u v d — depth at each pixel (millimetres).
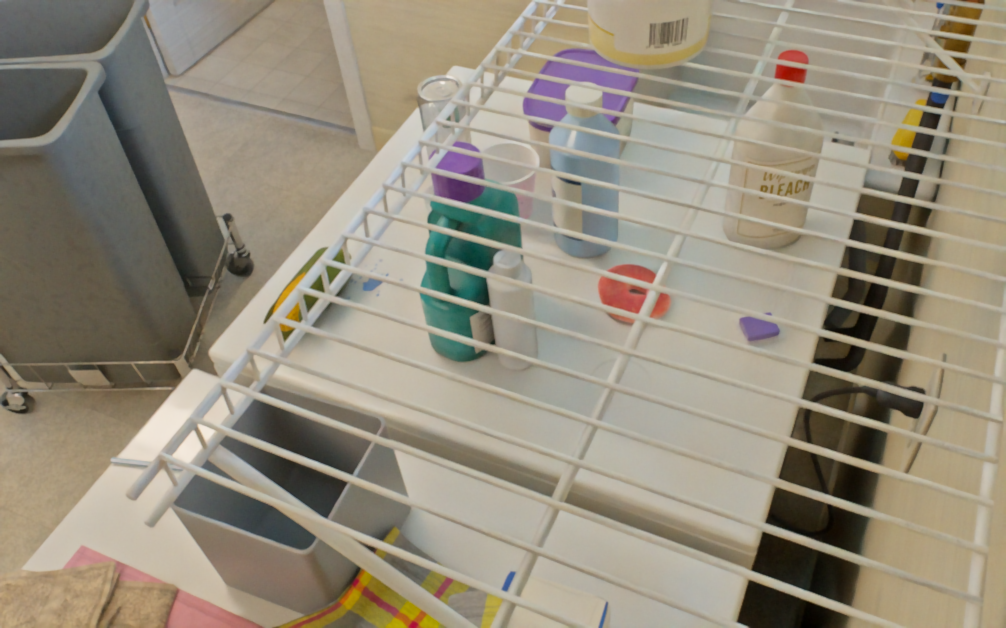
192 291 2364
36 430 2263
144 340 2064
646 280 1125
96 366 2122
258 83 3284
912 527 406
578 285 1157
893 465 957
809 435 903
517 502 947
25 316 2009
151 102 2017
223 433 466
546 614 388
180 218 2189
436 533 928
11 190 1714
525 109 1247
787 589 389
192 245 2260
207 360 2388
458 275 1019
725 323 1098
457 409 1034
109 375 2171
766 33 1951
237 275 2587
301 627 820
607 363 1067
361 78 2764
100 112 1803
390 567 488
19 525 2079
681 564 889
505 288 960
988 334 623
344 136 3032
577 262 1185
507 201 1002
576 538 915
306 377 1079
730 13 1955
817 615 1380
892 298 1767
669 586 874
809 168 1086
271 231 2725
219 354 1114
